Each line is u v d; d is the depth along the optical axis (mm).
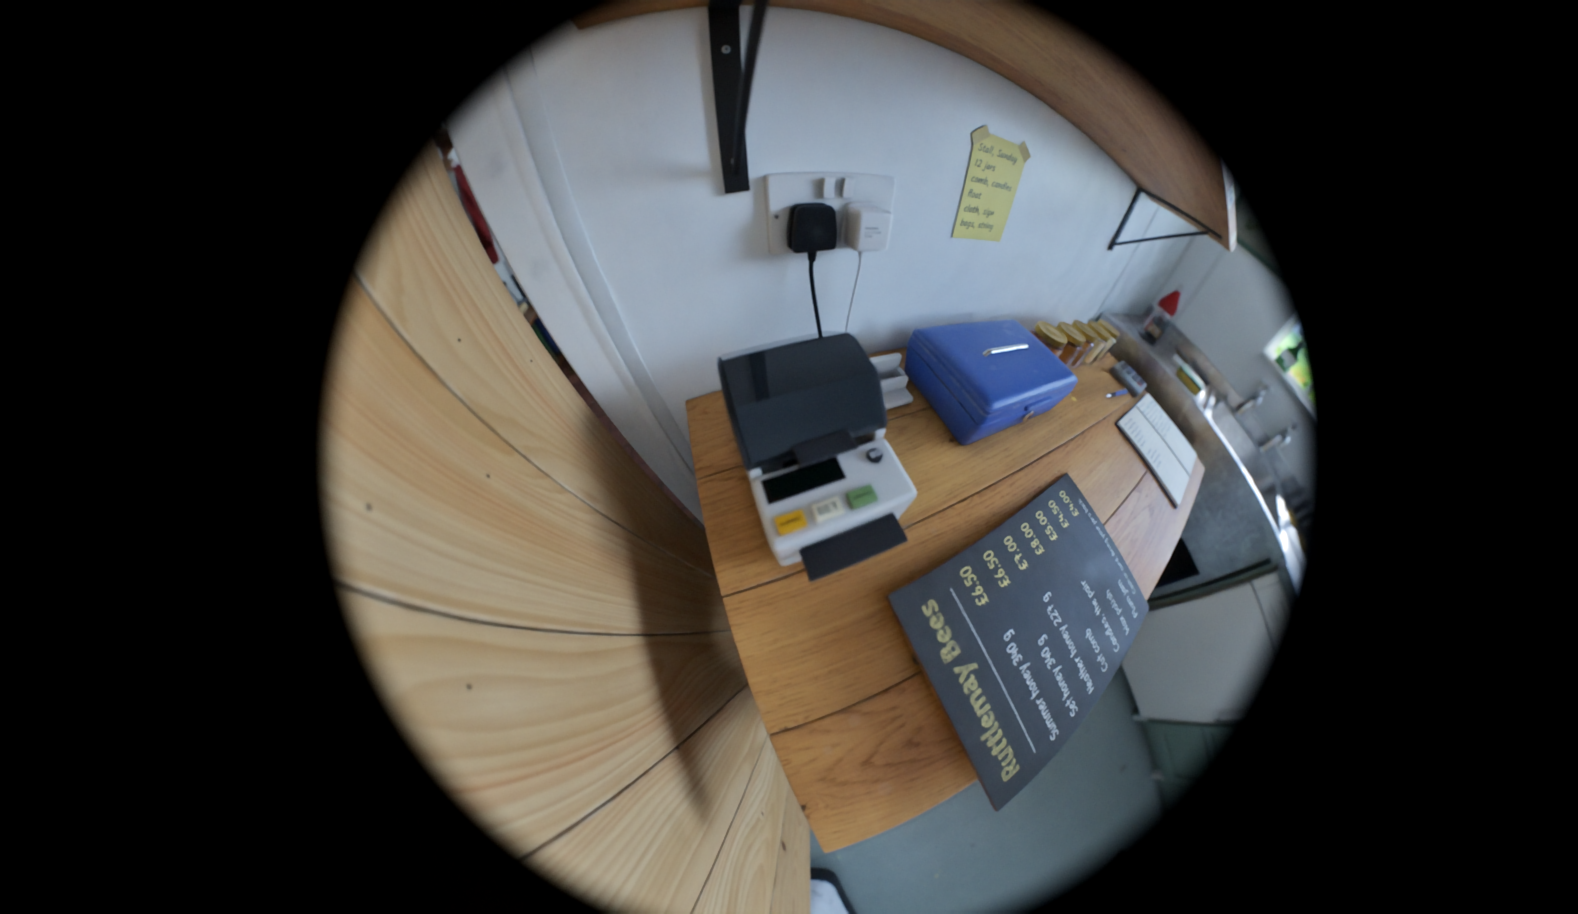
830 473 233
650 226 193
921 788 148
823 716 194
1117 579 234
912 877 346
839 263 302
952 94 145
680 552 494
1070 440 365
